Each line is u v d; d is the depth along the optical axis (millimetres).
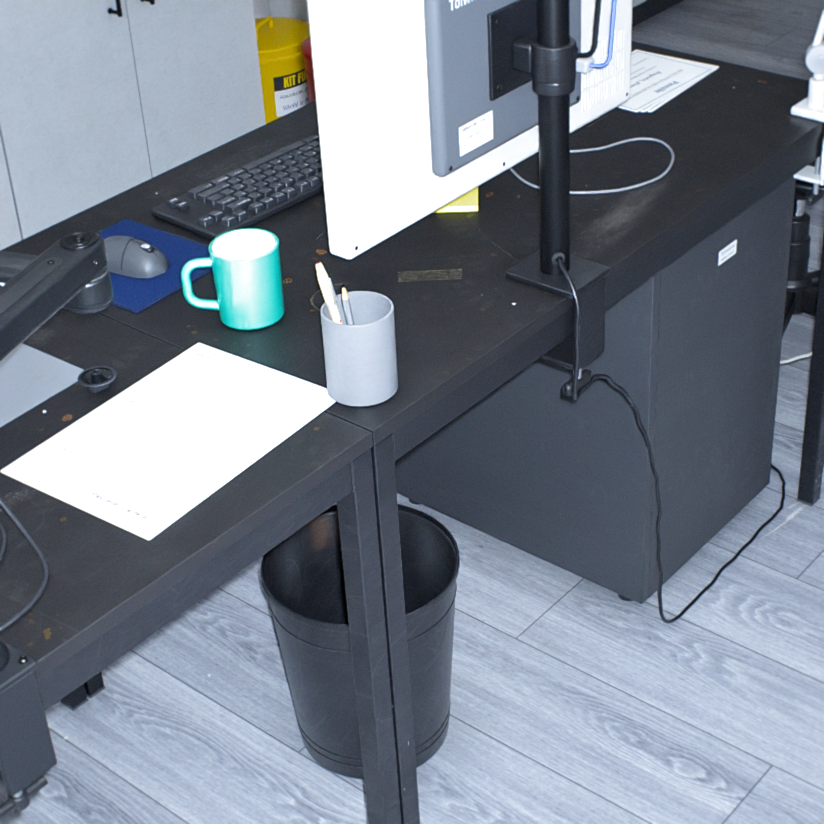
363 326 1587
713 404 2400
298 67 3984
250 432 1609
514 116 1787
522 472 2477
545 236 1821
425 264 1901
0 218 3285
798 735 2220
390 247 1944
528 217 1994
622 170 2099
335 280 1879
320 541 2234
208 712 2326
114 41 3368
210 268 1916
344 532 1658
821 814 2094
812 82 2196
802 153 2191
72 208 3429
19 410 1667
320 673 2080
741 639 2397
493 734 2257
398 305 1819
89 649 1380
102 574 1426
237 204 2029
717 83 2343
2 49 3151
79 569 1434
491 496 2554
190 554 1445
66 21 3252
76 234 1363
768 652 2369
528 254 1909
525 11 1729
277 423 1621
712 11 4799
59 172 3368
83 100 3355
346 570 1688
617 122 2237
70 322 1828
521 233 1957
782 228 2391
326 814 2145
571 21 1814
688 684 2321
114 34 3362
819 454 2615
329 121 1594
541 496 2473
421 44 1644
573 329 1842
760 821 2090
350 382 1623
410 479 2675
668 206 2000
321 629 2023
